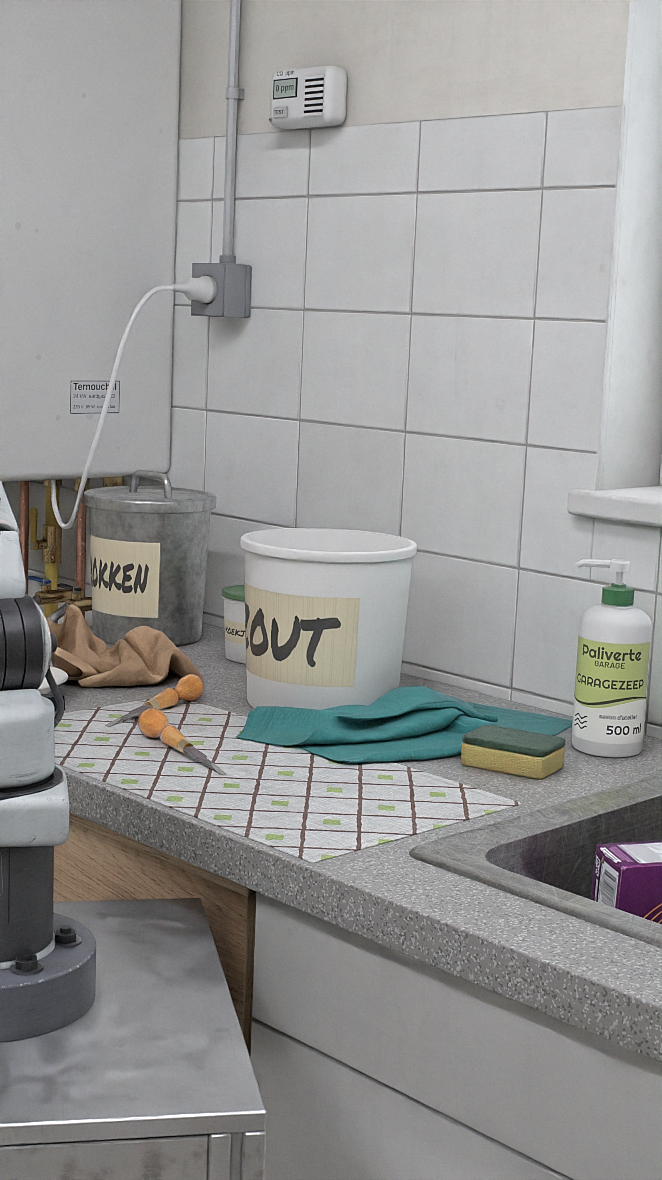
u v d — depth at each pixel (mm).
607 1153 1198
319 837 1429
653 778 1650
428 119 2023
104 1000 1295
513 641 2001
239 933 1522
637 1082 1172
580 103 1855
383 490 2137
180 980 1340
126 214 2320
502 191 1951
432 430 2065
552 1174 1239
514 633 1999
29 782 1228
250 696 1886
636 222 1866
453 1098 1308
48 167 2216
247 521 2341
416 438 2086
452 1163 1315
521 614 1986
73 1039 1224
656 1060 1110
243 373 2318
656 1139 1164
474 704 1945
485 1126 1285
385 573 1818
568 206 1881
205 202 2345
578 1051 1209
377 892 1300
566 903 1282
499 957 1205
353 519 2183
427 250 2044
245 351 2310
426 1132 1333
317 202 2179
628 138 1831
